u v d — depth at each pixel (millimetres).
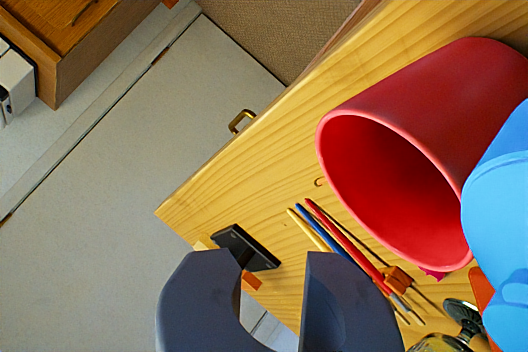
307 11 2247
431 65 372
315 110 594
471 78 360
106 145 2491
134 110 2546
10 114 2255
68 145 2442
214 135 2607
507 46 381
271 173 780
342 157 416
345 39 505
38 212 2379
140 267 2430
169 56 2628
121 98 2544
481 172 152
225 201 985
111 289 2388
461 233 390
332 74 530
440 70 366
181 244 2486
